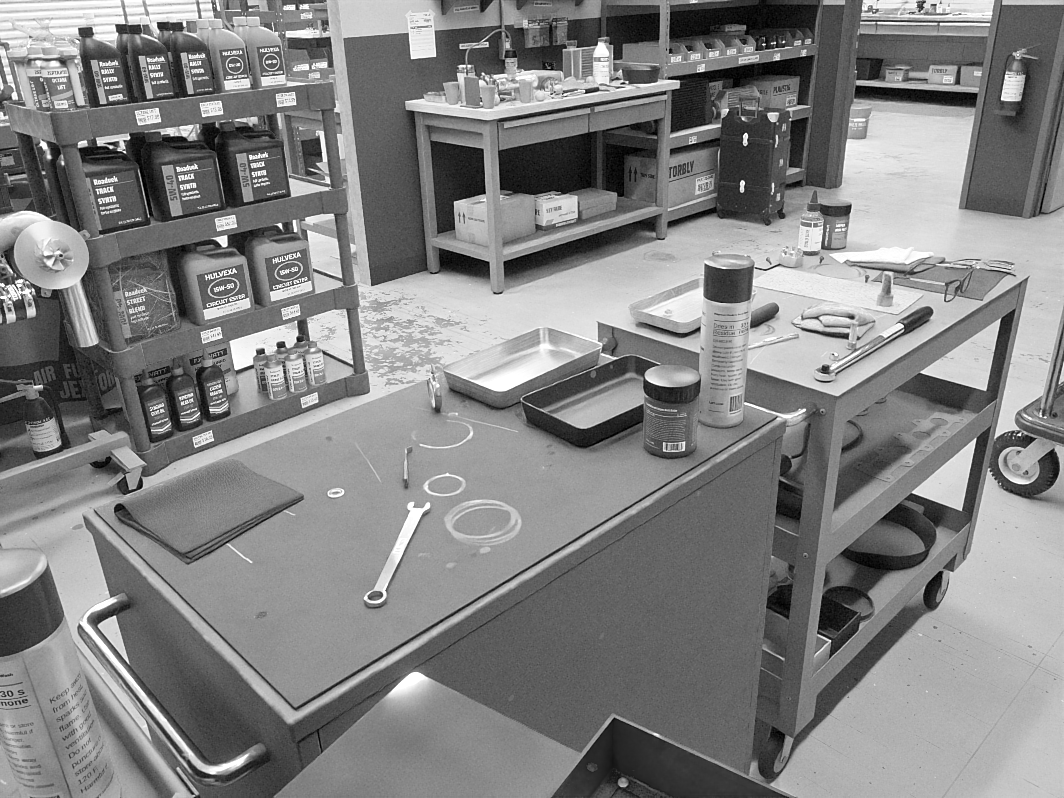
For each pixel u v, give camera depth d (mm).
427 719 736
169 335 2899
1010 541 2486
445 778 681
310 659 851
